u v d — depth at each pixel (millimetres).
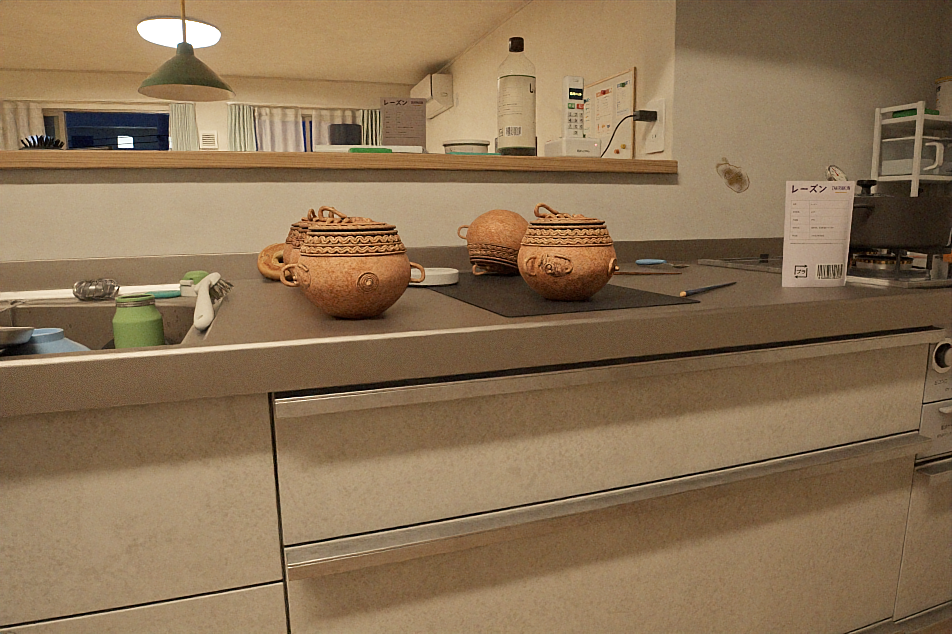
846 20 1500
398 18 4448
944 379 880
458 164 1204
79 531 527
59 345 578
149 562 551
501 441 651
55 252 1020
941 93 1529
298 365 544
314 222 808
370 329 615
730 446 758
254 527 578
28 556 516
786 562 826
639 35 2946
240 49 5180
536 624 703
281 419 571
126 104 5867
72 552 527
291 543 592
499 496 660
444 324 639
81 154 990
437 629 660
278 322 661
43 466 510
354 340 558
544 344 622
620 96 3124
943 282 914
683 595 771
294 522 590
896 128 1610
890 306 782
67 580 529
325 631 618
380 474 612
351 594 621
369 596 628
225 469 561
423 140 1471
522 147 1341
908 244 962
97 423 519
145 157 1022
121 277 1051
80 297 988
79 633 539
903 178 1487
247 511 574
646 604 753
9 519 507
